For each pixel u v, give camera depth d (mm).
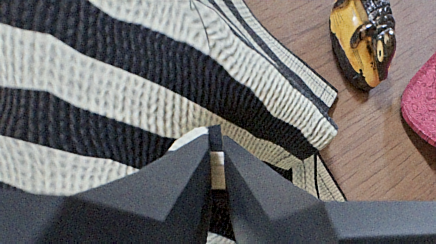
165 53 83
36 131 85
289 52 156
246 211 66
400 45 189
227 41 87
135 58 83
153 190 51
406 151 188
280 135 110
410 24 193
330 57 170
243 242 75
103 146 85
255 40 135
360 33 147
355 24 149
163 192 51
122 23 83
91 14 84
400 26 190
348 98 173
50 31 84
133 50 83
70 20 84
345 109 172
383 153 181
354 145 173
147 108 85
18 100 86
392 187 182
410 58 192
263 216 53
